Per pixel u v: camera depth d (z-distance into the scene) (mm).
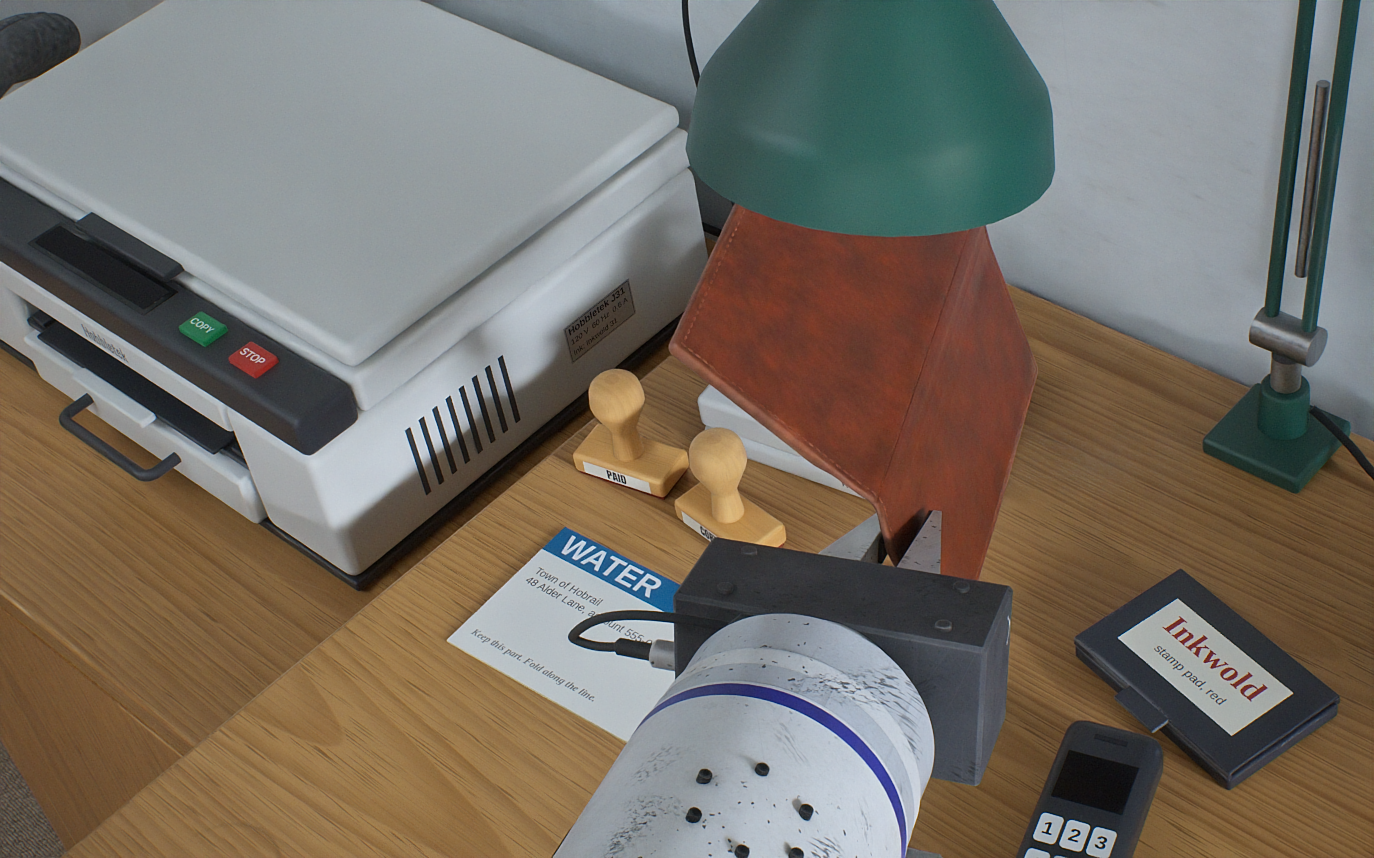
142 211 1319
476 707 1092
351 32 1443
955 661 736
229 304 1269
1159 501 1132
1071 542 1119
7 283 1397
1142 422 1178
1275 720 996
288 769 1078
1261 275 1161
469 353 1262
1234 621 1044
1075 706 1038
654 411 1242
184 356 1241
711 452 1105
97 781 1551
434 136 1335
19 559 1342
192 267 1276
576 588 1142
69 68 1461
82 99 1428
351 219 1281
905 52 684
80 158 1374
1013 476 1161
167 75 1435
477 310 1252
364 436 1221
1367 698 1017
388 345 1217
